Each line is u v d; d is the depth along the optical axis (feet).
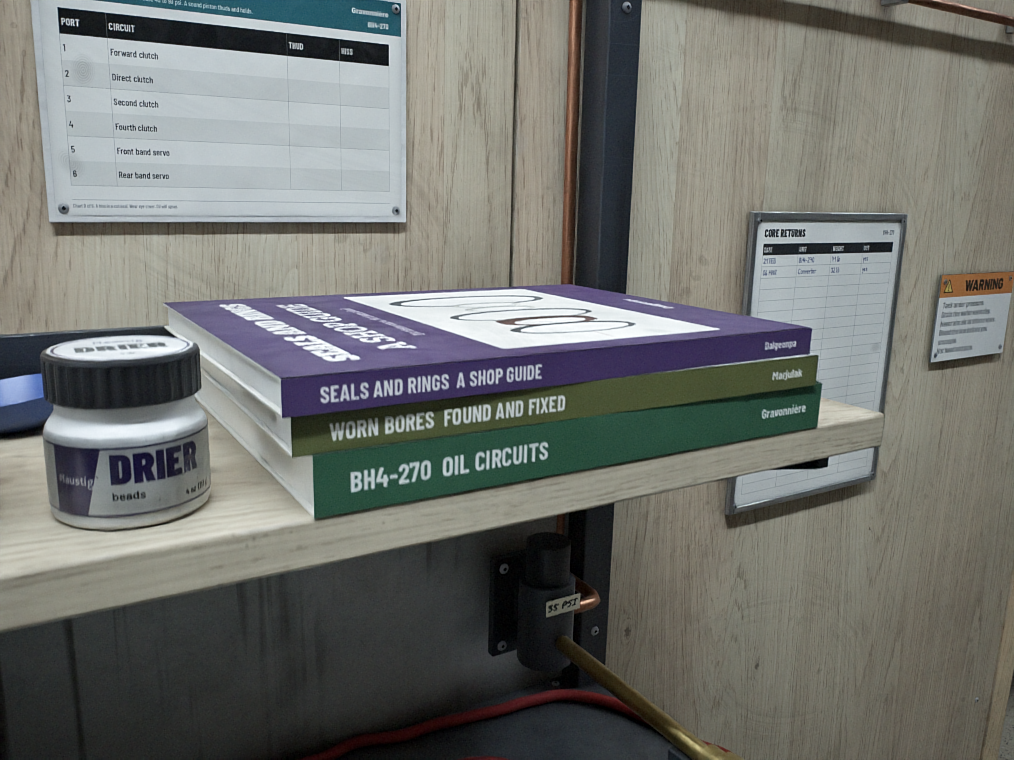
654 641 2.699
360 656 2.050
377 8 1.825
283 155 1.784
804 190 2.647
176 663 1.814
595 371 1.206
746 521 2.816
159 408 0.978
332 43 1.790
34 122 1.552
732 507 2.723
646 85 2.253
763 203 2.565
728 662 2.915
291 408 0.978
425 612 2.123
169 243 1.714
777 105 2.515
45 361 0.949
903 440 3.198
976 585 3.712
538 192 2.144
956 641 3.718
